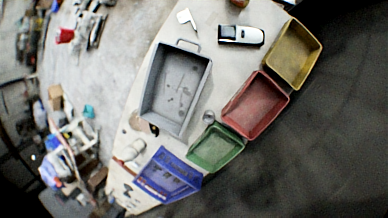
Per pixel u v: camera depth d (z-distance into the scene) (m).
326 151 0.150
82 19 0.953
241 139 0.449
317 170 0.147
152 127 0.535
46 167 0.995
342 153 0.106
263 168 0.318
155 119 0.494
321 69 0.268
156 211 0.828
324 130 0.183
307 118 0.262
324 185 0.109
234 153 0.444
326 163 0.134
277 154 0.303
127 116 0.584
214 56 0.402
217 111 0.461
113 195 1.136
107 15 1.194
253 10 0.312
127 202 1.009
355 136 0.088
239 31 0.330
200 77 0.434
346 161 0.088
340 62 0.179
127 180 0.830
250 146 0.471
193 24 0.364
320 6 0.245
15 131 2.056
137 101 0.538
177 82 0.461
